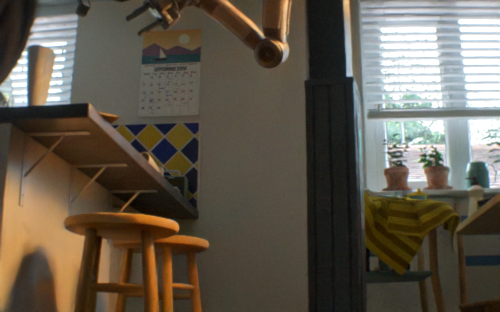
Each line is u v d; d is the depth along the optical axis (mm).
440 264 3008
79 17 3493
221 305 3052
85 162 2102
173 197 2649
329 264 1420
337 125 1491
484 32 3304
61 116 1659
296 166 3184
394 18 3382
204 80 3335
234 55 3354
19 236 1724
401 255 2221
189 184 3200
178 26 3423
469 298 2956
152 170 2298
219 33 3392
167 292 2067
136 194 2520
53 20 3573
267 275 3068
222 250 3116
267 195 3162
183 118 3295
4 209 1641
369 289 3010
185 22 3425
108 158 2052
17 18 154
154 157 3251
